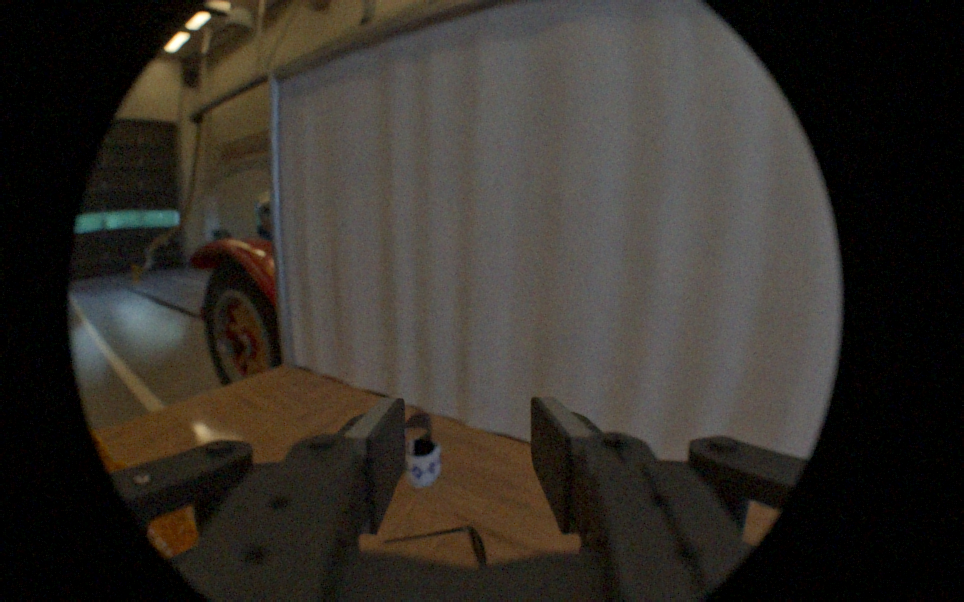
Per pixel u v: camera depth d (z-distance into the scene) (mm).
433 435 704
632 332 553
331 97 788
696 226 482
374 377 878
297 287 977
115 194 7495
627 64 485
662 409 549
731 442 53
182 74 8292
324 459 56
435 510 506
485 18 574
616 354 574
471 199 651
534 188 595
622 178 523
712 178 458
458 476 584
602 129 519
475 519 490
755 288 454
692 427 524
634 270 537
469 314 696
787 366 438
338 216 836
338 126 789
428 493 542
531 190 598
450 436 702
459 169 657
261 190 7784
